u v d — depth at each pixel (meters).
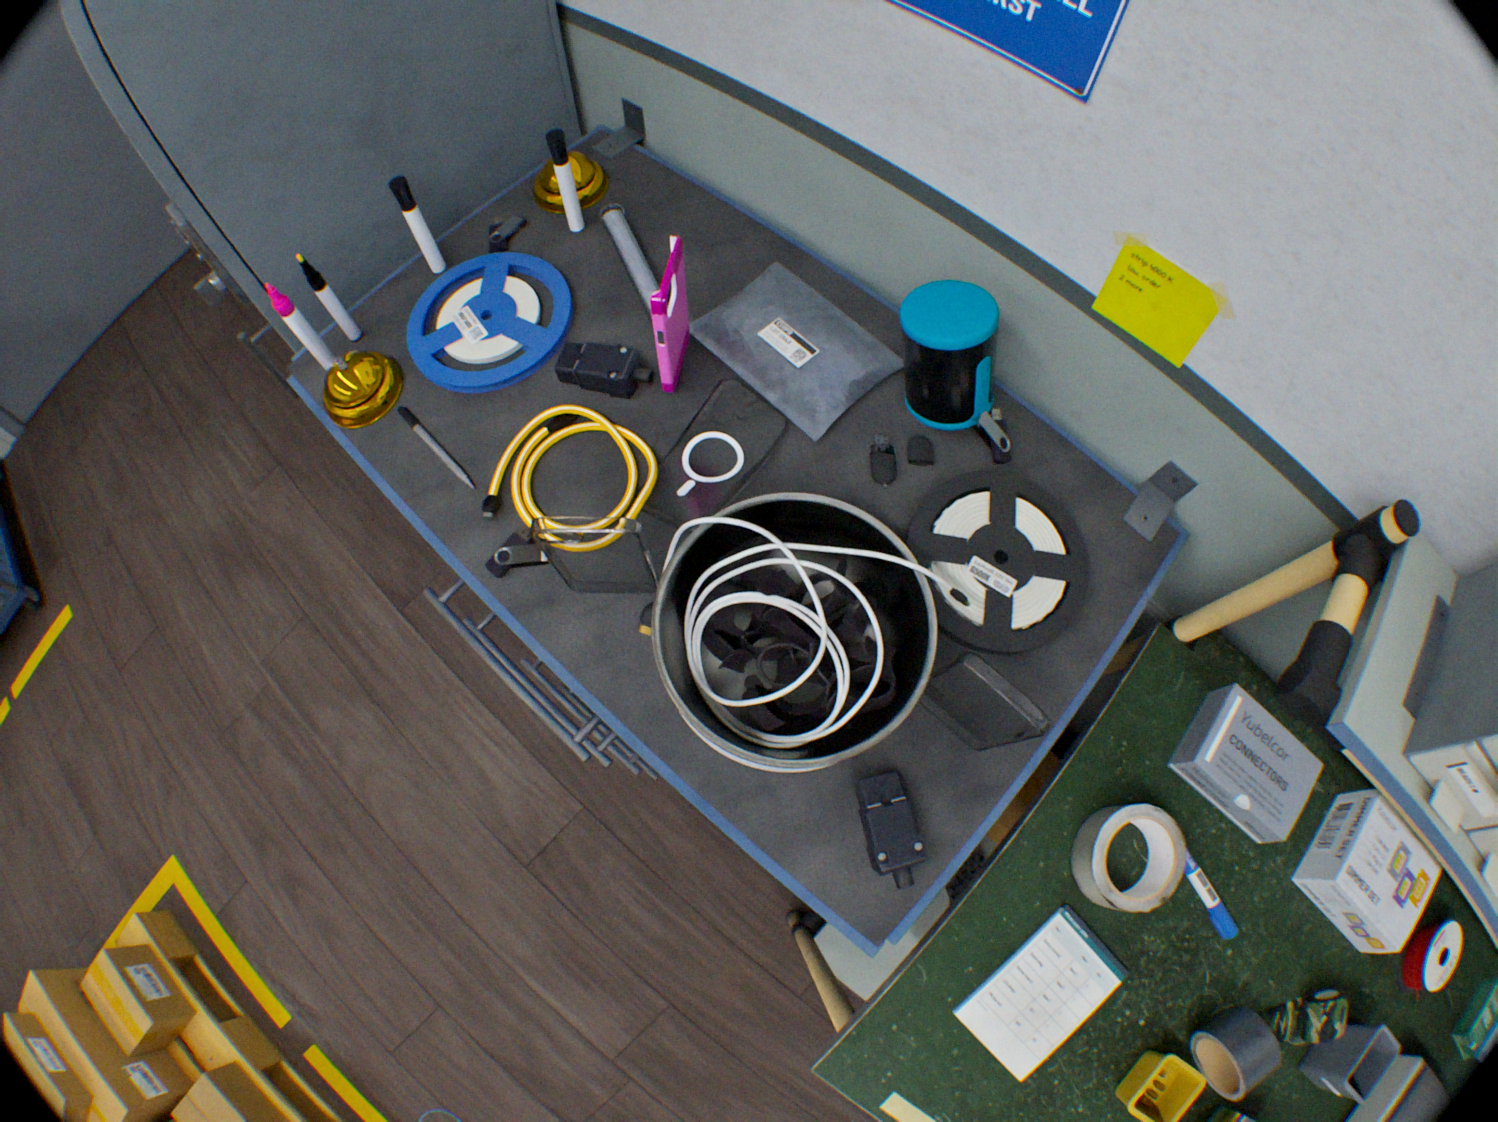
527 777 1.461
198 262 1.969
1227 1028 0.506
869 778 0.565
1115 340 0.568
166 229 1.853
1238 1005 0.532
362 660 1.536
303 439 1.729
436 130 0.697
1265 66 0.303
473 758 1.471
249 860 1.364
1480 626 0.340
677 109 0.732
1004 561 0.623
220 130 0.492
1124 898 0.568
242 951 1.288
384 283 0.731
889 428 0.672
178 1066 1.040
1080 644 0.604
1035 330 0.631
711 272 0.734
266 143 0.544
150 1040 0.965
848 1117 1.223
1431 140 0.243
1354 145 0.293
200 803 1.400
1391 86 0.241
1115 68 0.382
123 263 1.784
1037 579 0.610
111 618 1.546
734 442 0.653
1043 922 0.606
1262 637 0.682
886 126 0.565
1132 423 0.624
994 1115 0.539
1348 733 0.366
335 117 0.586
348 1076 1.207
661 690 0.587
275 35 0.465
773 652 0.556
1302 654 0.411
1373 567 0.417
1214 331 0.484
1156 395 0.577
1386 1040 0.453
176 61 0.402
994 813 0.558
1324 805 0.635
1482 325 0.292
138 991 0.987
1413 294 0.327
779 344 0.679
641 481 0.650
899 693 0.544
